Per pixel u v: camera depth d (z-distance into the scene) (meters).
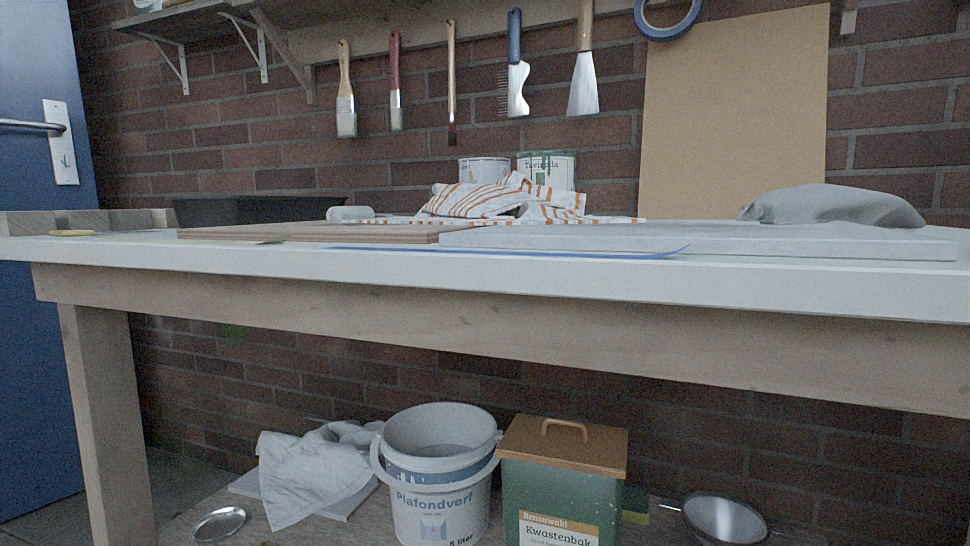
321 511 0.880
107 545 0.750
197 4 1.036
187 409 1.500
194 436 1.507
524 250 0.361
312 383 1.263
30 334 1.241
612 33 0.836
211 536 0.834
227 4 1.017
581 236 0.346
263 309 0.501
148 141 1.383
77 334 0.695
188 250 0.460
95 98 1.450
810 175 0.684
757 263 0.269
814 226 0.393
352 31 1.022
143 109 1.370
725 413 0.854
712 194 0.732
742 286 0.270
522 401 1.017
